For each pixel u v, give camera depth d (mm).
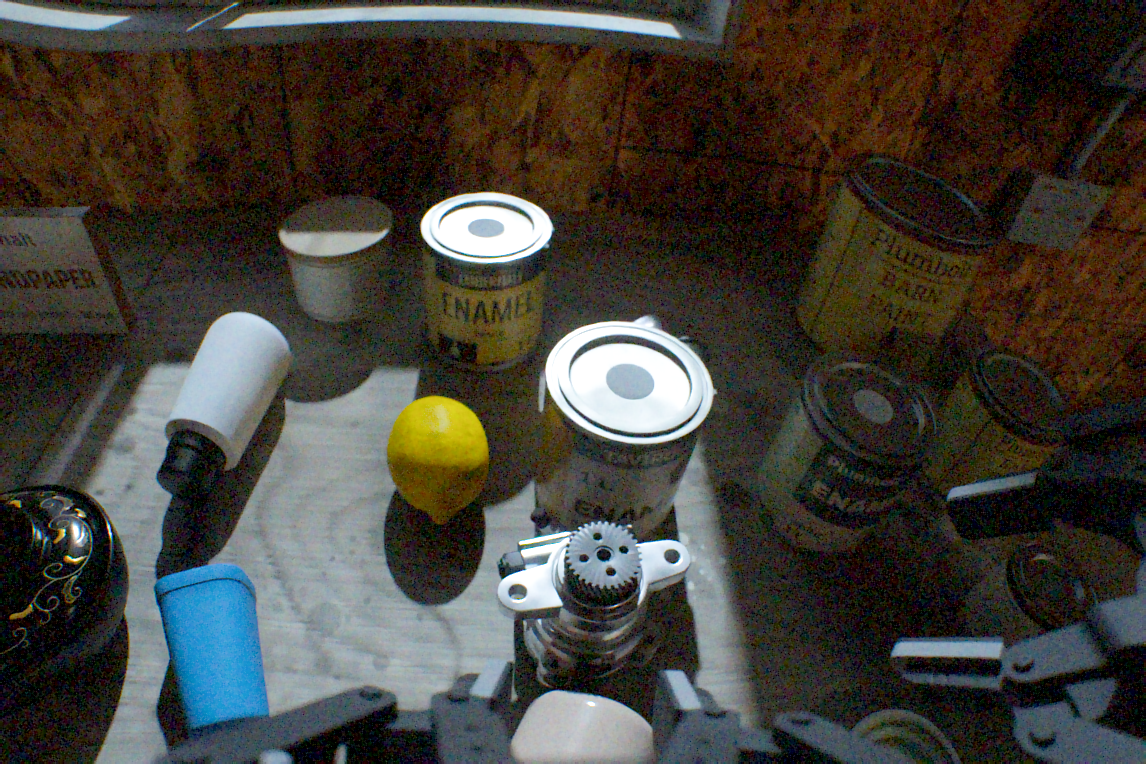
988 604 404
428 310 565
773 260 777
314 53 627
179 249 674
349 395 543
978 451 471
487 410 549
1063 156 765
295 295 632
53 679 296
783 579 458
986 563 478
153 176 703
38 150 653
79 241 481
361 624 399
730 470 530
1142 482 139
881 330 579
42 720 318
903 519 508
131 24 584
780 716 123
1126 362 1122
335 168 737
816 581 458
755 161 775
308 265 557
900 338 578
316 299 586
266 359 481
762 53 668
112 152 669
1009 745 366
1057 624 355
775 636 423
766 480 489
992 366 485
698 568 460
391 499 474
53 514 328
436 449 429
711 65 679
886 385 449
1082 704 129
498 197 567
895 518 508
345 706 113
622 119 727
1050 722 115
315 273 562
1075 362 1109
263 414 485
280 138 697
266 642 377
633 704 381
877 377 455
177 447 410
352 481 481
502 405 555
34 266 493
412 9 642
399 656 387
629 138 745
